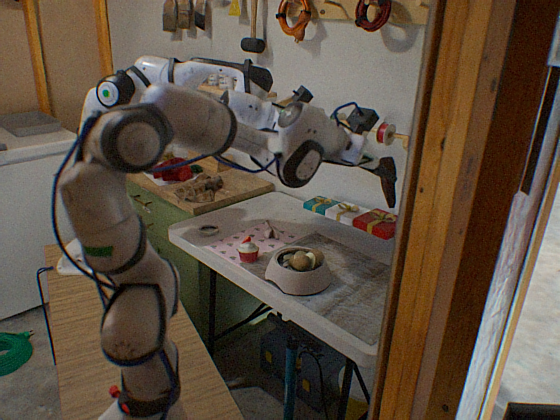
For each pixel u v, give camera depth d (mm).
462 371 1251
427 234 856
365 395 1536
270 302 1314
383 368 1043
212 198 1851
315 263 1321
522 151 997
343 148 1050
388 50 1499
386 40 1495
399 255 919
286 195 1984
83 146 824
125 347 784
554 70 940
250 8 1898
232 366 2057
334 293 1309
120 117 733
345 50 1619
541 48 921
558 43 950
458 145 768
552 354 2202
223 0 2003
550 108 952
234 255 1494
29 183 2142
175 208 1916
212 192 1902
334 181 1812
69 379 1159
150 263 874
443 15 757
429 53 765
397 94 1517
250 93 1299
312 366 1839
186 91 846
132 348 786
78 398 1104
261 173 2119
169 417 957
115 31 2753
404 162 1564
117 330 783
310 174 1027
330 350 1929
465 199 836
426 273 878
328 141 1034
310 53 1734
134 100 1398
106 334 790
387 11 1375
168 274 923
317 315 1218
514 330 1520
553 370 2102
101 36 2801
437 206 825
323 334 1184
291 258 1352
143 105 777
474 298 1170
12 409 1794
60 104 2819
